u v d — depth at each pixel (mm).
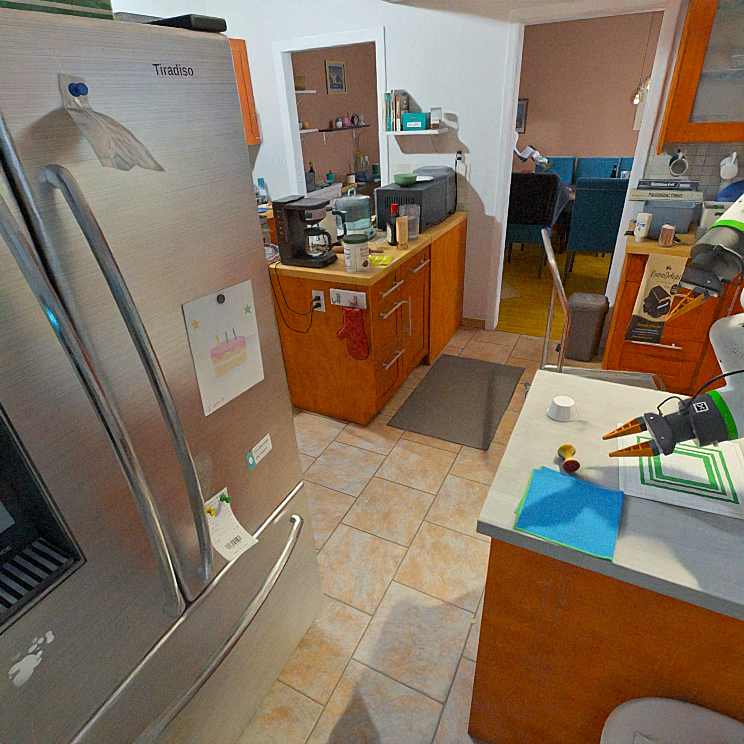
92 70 633
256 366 1073
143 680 942
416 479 2342
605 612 901
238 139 892
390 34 3103
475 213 3413
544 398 1280
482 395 2954
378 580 1858
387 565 1916
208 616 1092
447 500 2209
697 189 2748
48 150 605
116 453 689
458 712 1440
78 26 607
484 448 2509
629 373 2520
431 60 3067
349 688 1517
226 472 1051
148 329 795
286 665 1590
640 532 877
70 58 606
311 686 1528
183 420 906
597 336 3141
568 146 5564
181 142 781
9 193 576
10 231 542
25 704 723
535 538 880
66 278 658
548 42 5174
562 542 865
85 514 755
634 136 5227
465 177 3320
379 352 2531
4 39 540
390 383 2778
